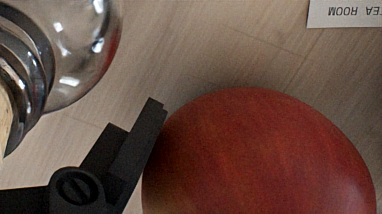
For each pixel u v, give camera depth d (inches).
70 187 3.50
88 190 3.55
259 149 4.13
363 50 6.00
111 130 4.71
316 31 5.88
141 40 5.85
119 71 6.00
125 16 5.73
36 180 6.58
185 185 4.23
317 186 3.95
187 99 6.17
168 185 4.38
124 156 3.92
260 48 5.94
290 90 6.17
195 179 4.19
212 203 4.02
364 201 4.12
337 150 4.22
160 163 4.66
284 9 5.76
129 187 3.73
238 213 3.92
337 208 3.95
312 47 5.96
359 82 6.17
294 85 6.15
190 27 5.81
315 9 5.74
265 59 6.00
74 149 6.41
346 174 4.09
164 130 5.12
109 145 4.47
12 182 6.59
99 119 6.25
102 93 6.11
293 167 4.00
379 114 6.36
